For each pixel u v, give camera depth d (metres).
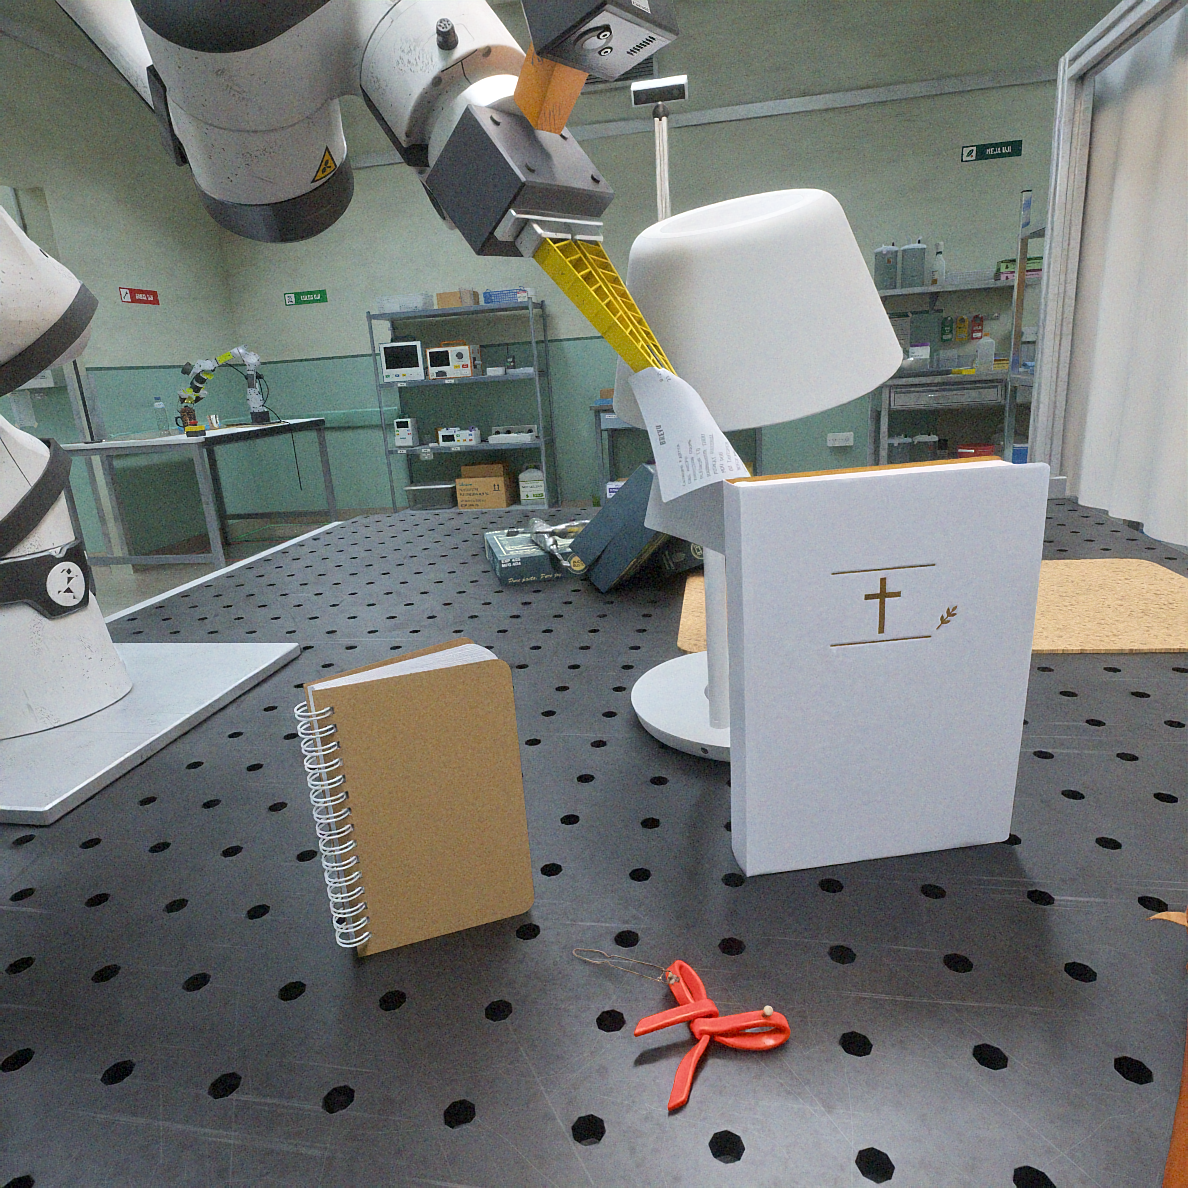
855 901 0.403
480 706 0.376
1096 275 1.232
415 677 0.363
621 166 5.208
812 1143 0.282
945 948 0.367
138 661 0.800
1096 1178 0.264
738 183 5.111
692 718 0.582
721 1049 0.323
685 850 0.454
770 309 0.462
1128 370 1.133
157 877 0.464
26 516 0.630
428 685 0.366
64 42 4.519
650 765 0.551
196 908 0.434
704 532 0.451
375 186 5.527
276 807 0.538
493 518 1.505
